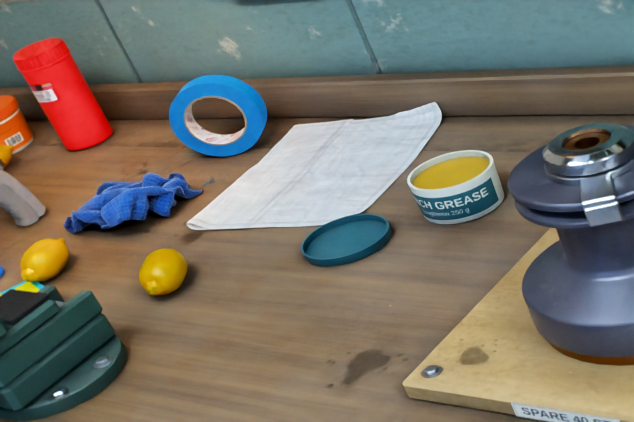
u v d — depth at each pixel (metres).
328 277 1.295
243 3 1.691
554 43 1.449
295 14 1.650
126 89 1.912
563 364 1.001
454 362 1.051
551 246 1.074
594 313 0.962
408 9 1.537
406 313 1.184
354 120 1.657
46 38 1.990
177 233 1.512
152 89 1.874
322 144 1.610
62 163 1.870
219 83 1.624
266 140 1.697
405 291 1.221
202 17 1.754
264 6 1.673
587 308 0.967
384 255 1.300
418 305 1.190
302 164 1.578
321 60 1.678
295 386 1.130
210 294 1.342
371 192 1.444
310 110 1.708
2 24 2.032
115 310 1.378
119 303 1.390
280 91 1.717
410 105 1.597
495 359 1.036
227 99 1.632
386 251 1.307
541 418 0.973
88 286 1.455
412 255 1.282
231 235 1.459
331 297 1.255
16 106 1.981
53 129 2.032
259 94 1.745
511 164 1.400
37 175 1.856
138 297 1.389
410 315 1.178
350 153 1.561
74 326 1.246
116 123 1.960
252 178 1.579
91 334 1.261
